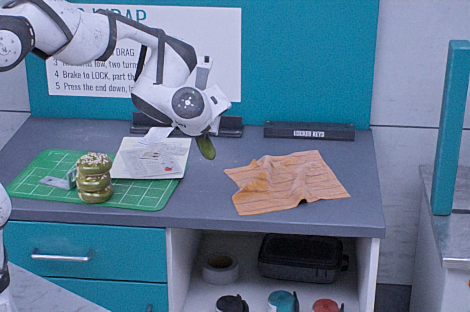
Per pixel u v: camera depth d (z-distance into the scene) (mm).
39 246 2147
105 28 1641
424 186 2487
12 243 2151
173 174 2272
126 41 2512
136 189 2194
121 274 2161
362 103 2527
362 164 2343
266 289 2491
